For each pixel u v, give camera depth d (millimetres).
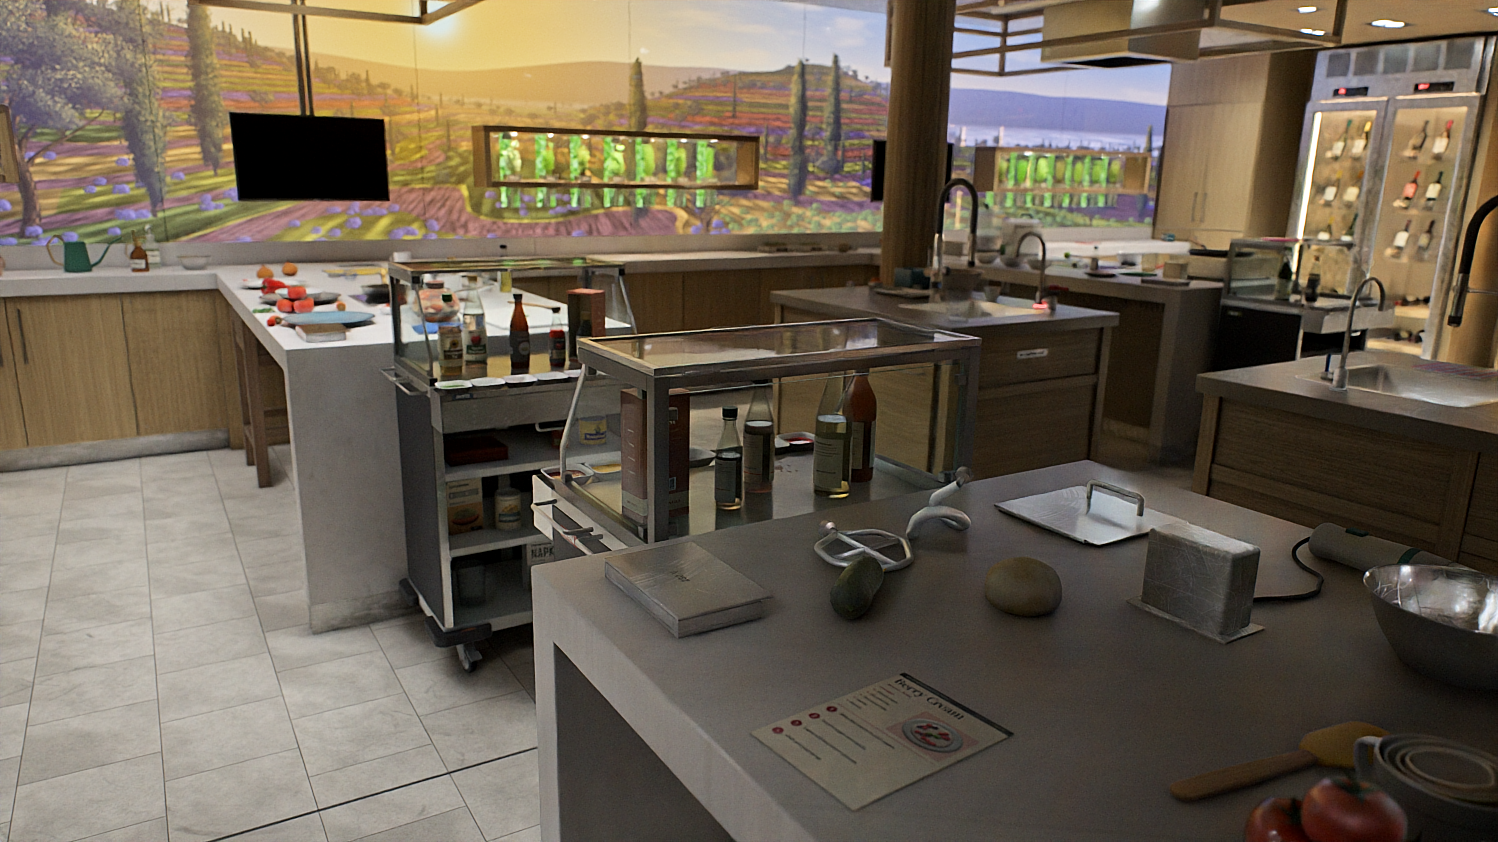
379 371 2979
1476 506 2335
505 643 3118
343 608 3179
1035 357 4031
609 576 1306
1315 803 727
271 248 5422
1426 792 765
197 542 3902
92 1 4788
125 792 2345
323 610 3147
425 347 3130
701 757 962
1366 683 1075
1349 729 960
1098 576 1352
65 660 2960
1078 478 1795
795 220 7150
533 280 5815
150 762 2464
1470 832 756
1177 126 8869
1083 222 8711
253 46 5174
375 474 3135
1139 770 908
